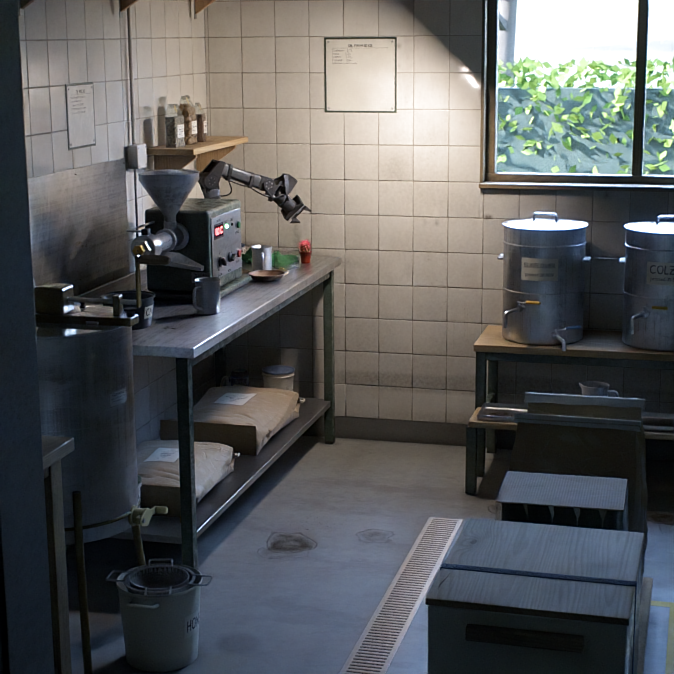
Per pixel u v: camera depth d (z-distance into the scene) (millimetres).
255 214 6226
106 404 3894
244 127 6155
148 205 5584
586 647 2842
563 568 3065
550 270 5552
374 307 6174
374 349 6214
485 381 5689
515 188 5874
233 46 6092
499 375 6091
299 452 6127
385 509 5387
